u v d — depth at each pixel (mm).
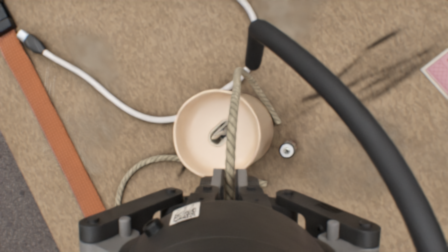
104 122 508
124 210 209
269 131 433
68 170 515
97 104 509
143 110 498
